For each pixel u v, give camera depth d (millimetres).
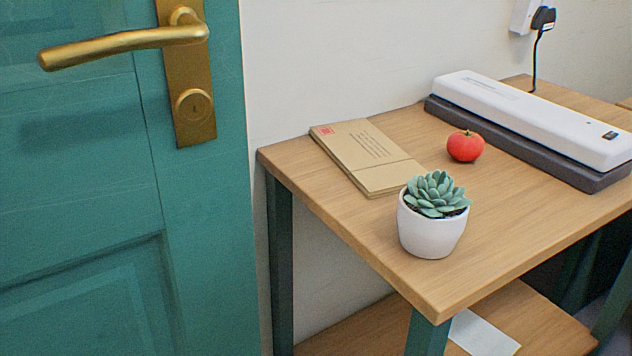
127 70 422
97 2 394
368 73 860
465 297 524
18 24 366
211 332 643
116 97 427
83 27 397
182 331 614
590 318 1463
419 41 895
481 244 597
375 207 658
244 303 653
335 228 641
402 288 547
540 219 644
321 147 800
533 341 1117
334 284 1109
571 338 1127
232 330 665
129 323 564
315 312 1119
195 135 485
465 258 574
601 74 1370
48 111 400
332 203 664
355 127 837
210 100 472
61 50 334
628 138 706
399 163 735
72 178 438
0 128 386
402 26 854
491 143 818
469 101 847
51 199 437
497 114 805
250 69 721
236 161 534
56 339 517
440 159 775
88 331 536
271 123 791
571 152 713
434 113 911
